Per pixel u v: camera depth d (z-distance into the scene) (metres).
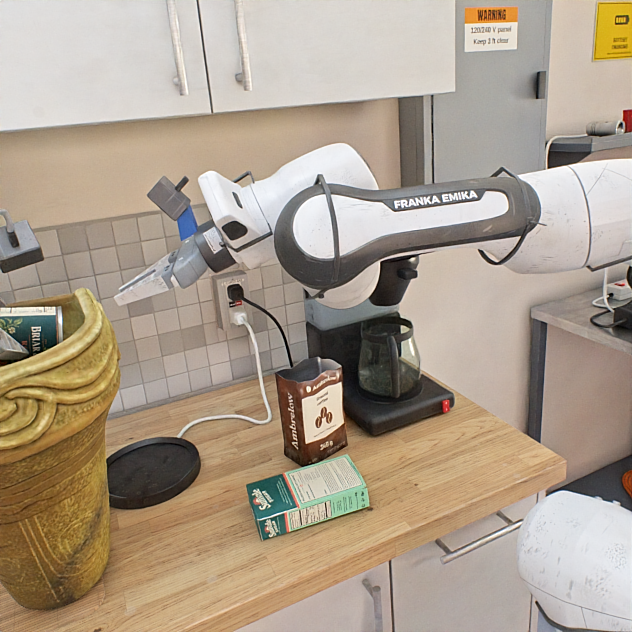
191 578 0.762
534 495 0.987
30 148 1.016
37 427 0.581
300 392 0.924
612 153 1.658
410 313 1.490
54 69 0.727
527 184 0.540
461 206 0.529
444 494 0.880
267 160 1.213
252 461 1.008
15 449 0.578
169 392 1.252
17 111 0.722
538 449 0.969
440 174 1.289
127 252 1.134
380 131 1.311
